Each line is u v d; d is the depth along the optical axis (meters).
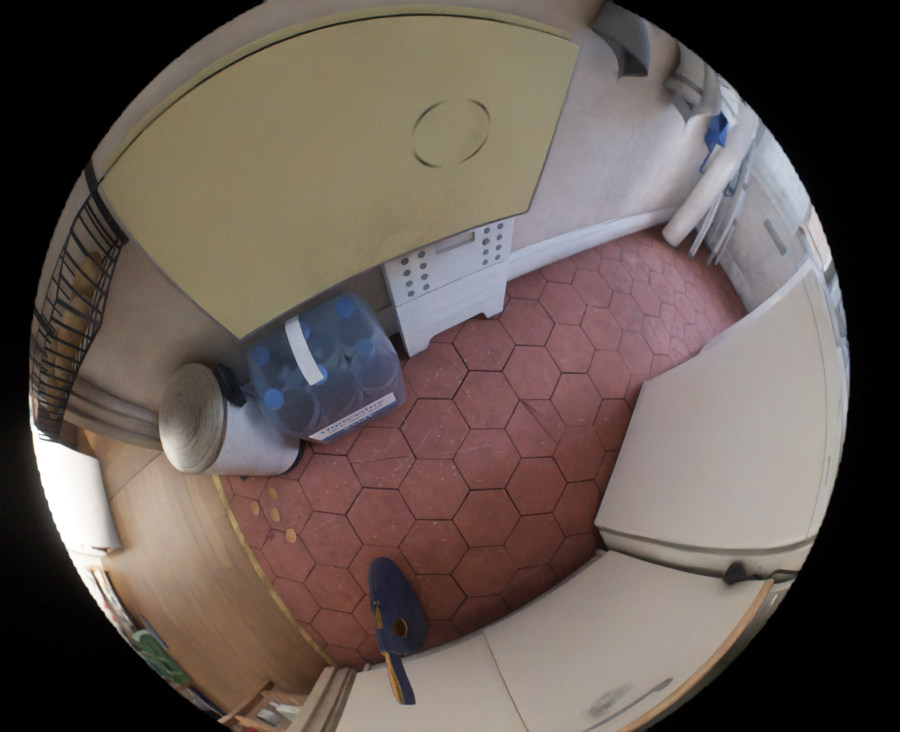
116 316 0.212
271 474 0.638
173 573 0.524
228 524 0.638
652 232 1.058
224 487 0.672
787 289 0.278
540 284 0.902
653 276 0.964
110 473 0.584
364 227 0.341
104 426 0.259
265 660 0.468
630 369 0.832
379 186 0.291
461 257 0.595
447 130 0.250
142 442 0.408
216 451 0.365
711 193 0.613
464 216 0.418
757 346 0.298
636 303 0.913
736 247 0.887
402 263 0.529
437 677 0.382
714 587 0.182
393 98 0.183
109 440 0.633
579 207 0.691
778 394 0.203
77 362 0.081
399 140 0.240
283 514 0.669
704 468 0.366
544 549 0.672
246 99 0.102
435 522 0.689
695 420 0.460
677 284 0.970
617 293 0.916
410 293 0.606
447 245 0.563
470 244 0.575
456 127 0.249
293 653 0.509
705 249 1.105
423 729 0.179
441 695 0.303
